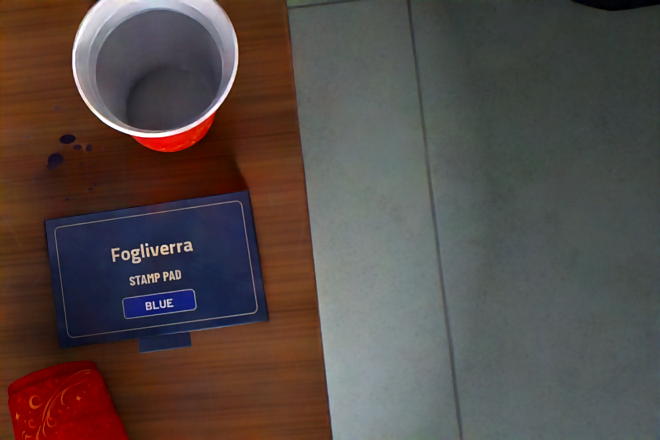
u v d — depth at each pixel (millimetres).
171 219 760
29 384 726
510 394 1443
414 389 1460
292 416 748
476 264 1469
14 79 804
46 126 796
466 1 1514
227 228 754
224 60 695
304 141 1520
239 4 788
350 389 1471
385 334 1474
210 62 743
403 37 1519
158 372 764
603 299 1442
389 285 1481
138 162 784
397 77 1513
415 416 1456
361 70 1521
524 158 1477
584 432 1425
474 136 1490
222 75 700
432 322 1467
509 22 1502
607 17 1486
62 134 794
